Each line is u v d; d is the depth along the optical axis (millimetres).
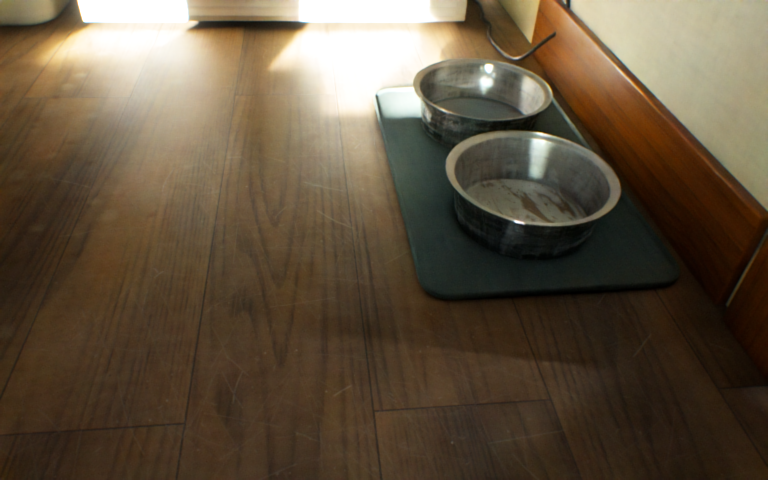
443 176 783
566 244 652
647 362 566
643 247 688
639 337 590
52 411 503
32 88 932
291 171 786
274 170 786
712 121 638
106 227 686
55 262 639
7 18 1099
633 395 537
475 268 651
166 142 828
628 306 621
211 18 1124
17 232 674
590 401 531
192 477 464
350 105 929
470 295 616
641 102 746
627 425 513
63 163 780
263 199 737
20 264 635
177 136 841
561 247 653
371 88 975
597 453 492
